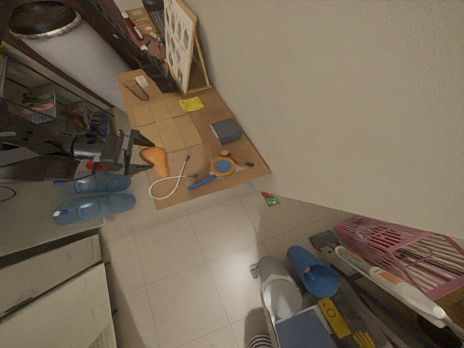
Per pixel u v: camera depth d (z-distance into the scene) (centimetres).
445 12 7.6
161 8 59.2
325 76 15.5
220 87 58.1
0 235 62.6
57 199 88.7
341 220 113.0
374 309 92.0
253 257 104.7
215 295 96.7
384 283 60.0
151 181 49.8
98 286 89.9
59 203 88.6
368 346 75.1
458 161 9.9
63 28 68.5
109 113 153.5
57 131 111.3
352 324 78.5
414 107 10.5
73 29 71.3
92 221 101.3
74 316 74.2
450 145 9.8
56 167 17.8
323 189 26.9
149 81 69.9
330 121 17.8
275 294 72.8
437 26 8.1
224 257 105.1
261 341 84.0
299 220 113.7
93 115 149.2
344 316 78.8
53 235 78.6
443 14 7.7
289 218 114.5
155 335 89.7
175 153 53.9
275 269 86.9
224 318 92.1
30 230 71.6
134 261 105.5
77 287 80.8
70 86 127.6
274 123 31.5
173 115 60.2
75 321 73.7
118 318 93.3
